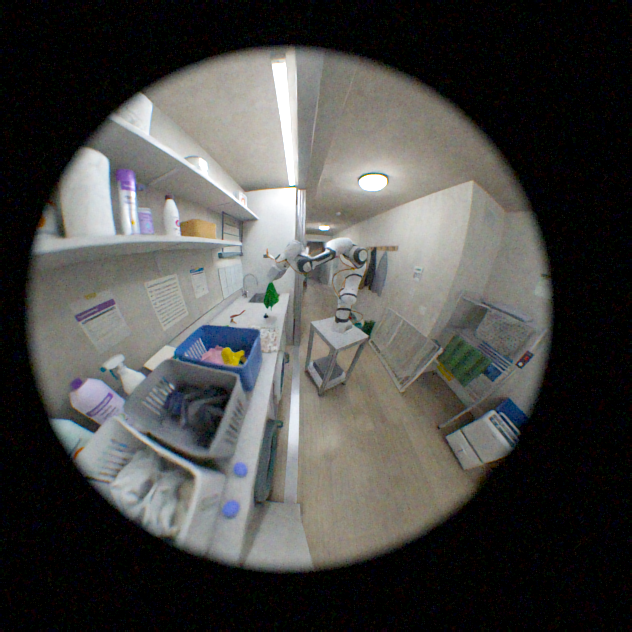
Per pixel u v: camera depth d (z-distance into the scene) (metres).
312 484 0.457
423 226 0.867
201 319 0.801
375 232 1.836
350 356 1.700
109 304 0.233
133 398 0.182
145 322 0.394
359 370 1.449
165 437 0.134
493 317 0.341
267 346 0.673
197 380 0.365
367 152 0.485
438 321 0.837
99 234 0.104
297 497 0.381
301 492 0.411
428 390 0.954
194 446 0.187
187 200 0.512
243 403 0.333
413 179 0.577
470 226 0.407
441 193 0.535
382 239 1.672
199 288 0.780
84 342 0.141
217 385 0.357
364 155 0.523
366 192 1.063
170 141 0.235
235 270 1.310
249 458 0.219
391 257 1.517
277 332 0.800
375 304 2.010
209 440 0.242
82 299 0.140
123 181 0.121
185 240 0.372
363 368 1.471
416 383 1.092
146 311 0.400
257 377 0.495
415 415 0.761
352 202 1.420
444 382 0.962
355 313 2.804
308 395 1.189
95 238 0.094
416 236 0.998
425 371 1.192
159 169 0.213
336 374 1.191
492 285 0.493
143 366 0.352
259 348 0.525
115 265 0.242
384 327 1.722
